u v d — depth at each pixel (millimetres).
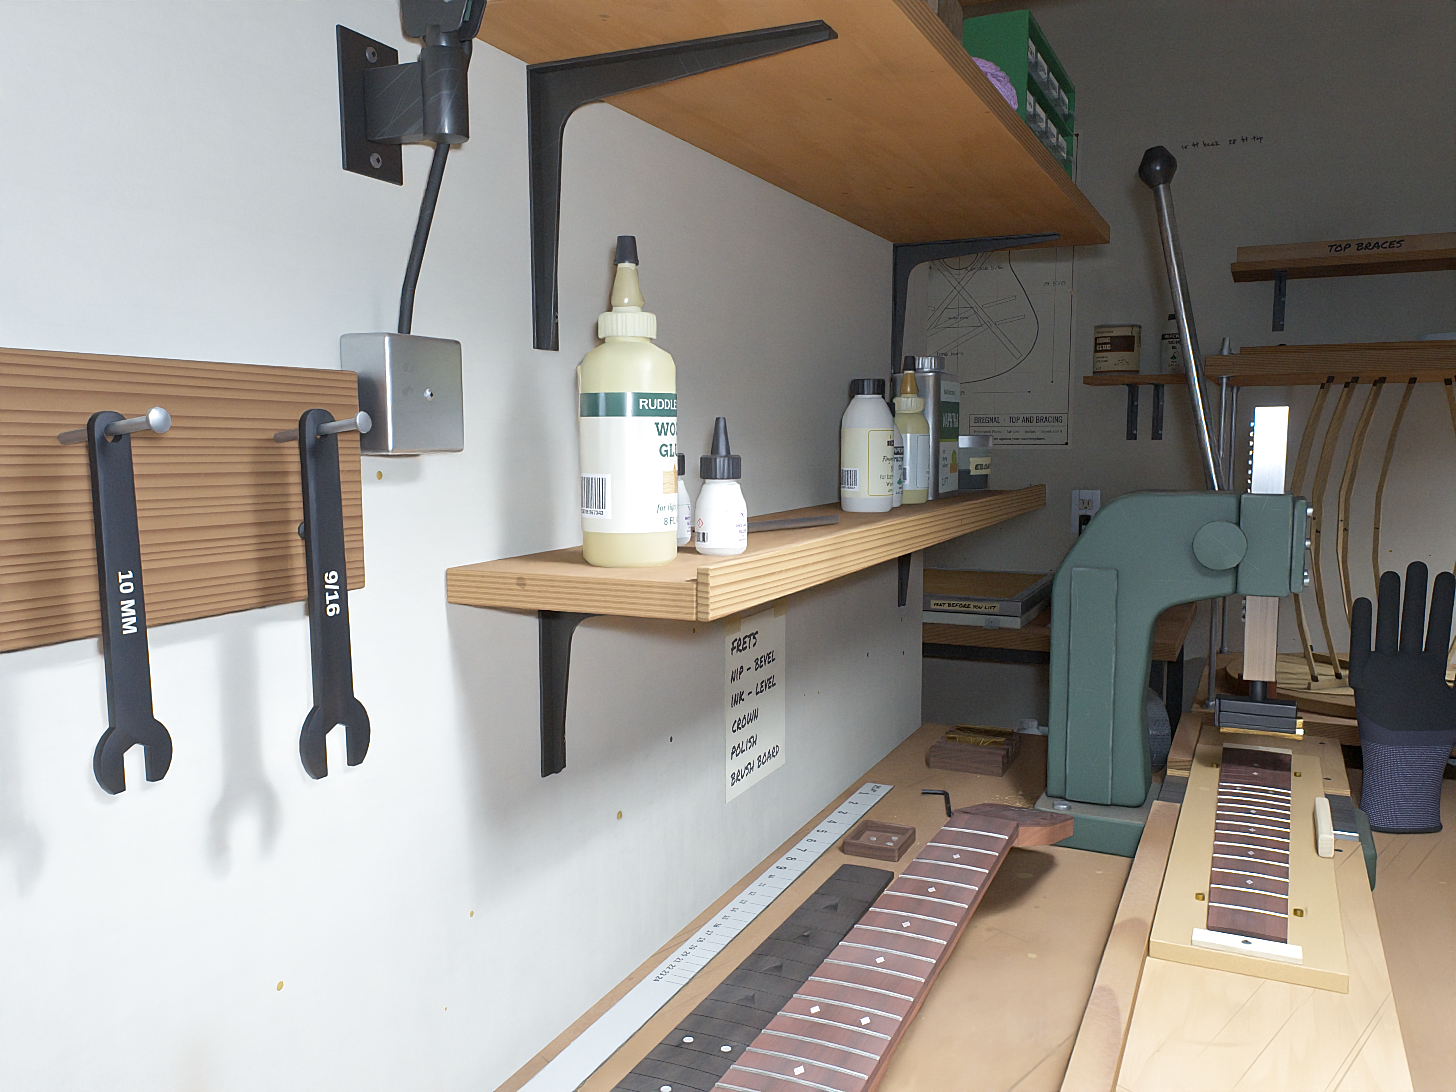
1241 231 2852
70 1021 445
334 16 543
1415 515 2759
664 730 870
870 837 1066
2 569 393
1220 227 2870
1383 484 2411
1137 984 681
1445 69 2657
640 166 803
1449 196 2675
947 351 3171
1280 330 2834
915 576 1476
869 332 1268
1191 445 2942
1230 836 902
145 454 439
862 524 909
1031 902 935
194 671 486
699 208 886
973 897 697
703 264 896
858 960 613
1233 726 1032
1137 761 1051
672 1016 755
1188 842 905
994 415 3135
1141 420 2985
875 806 1170
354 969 581
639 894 845
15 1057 426
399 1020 613
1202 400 1083
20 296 415
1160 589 1029
